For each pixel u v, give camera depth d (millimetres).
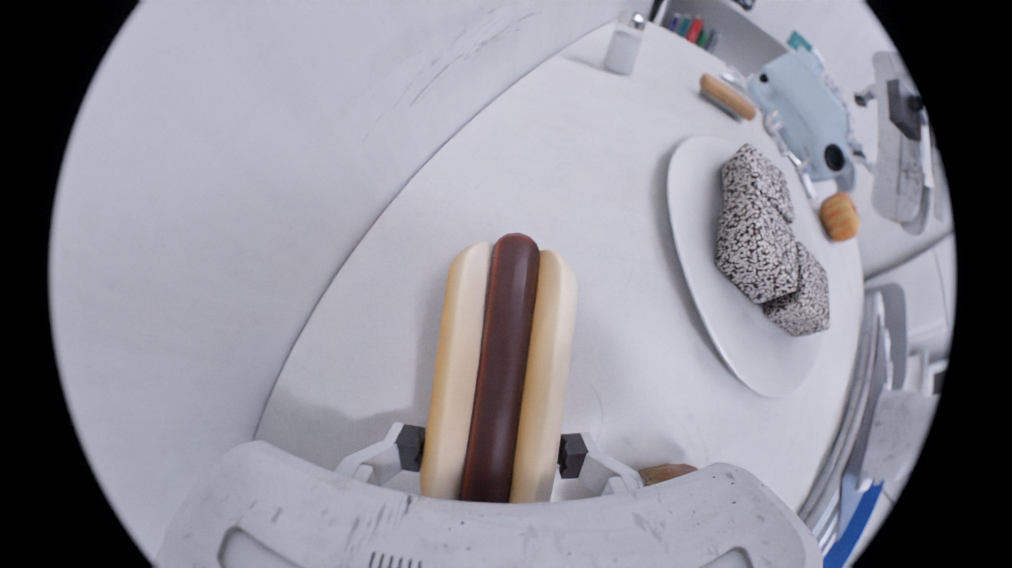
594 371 139
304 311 145
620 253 161
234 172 63
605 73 232
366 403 133
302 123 82
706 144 178
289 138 81
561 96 212
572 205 172
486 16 127
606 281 155
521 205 172
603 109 207
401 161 163
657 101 218
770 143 218
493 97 210
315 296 151
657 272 157
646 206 172
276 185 88
